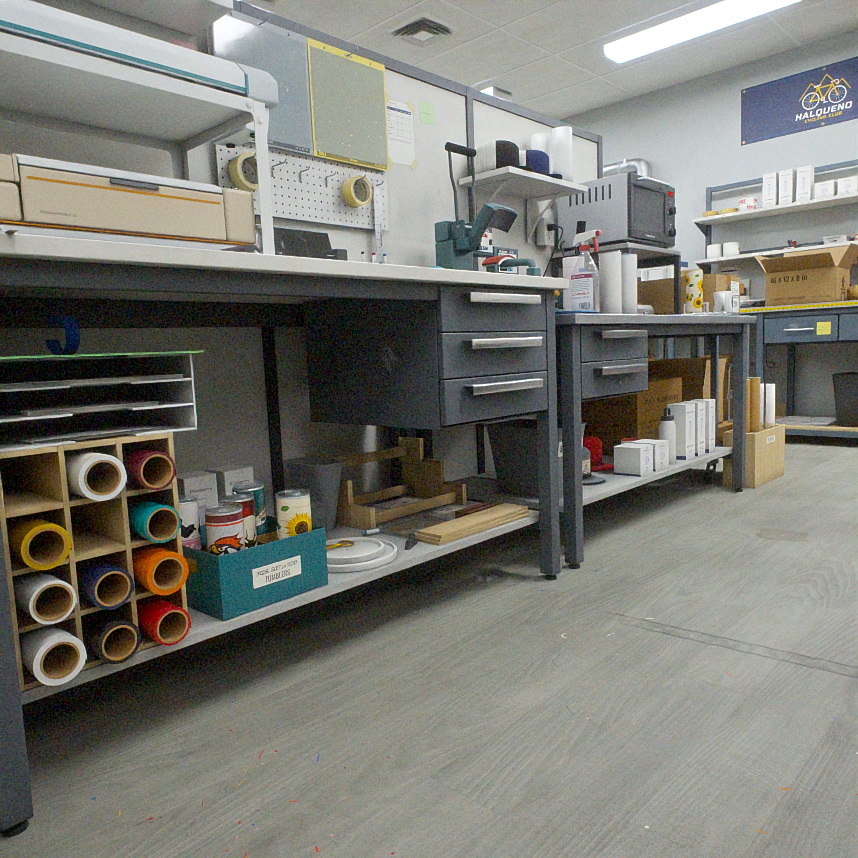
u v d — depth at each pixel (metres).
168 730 1.362
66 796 1.169
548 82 5.367
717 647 1.625
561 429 2.296
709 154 5.426
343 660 1.637
